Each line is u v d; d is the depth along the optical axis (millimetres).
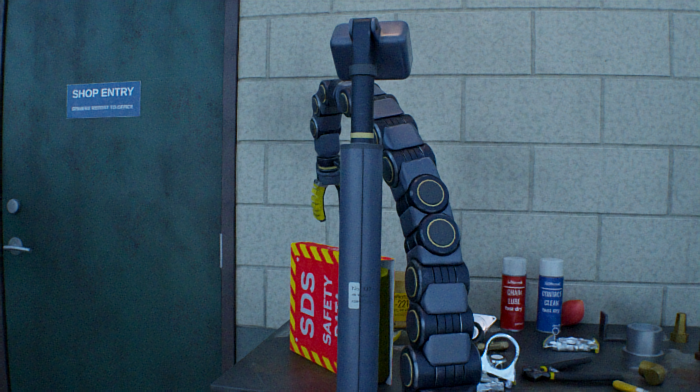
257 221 1762
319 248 1206
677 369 1149
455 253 710
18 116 1936
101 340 1900
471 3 1599
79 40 1869
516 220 1601
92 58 1861
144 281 1853
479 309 1634
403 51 689
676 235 1509
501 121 1598
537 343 1374
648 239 1526
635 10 1508
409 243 743
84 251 1898
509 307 1483
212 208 1790
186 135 1798
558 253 1580
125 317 1875
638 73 1511
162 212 1828
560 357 1260
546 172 1578
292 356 1263
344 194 669
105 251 1880
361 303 666
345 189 668
